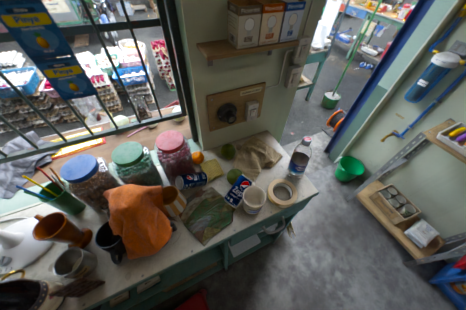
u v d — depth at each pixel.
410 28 1.195
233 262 1.330
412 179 1.499
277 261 1.424
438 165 1.322
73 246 0.605
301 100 2.807
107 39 3.986
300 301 1.274
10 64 2.066
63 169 0.558
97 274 0.573
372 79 1.492
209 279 1.334
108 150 0.886
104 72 2.397
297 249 1.483
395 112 1.459
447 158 1.266
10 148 0.803
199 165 0.850
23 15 0.336
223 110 0.742
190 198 0.742
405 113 1.402
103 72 2.280
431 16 1.061
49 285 0.490
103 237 0.595
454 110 1.165
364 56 3.929
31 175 0.779
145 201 0.559
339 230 1.591
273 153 0.910
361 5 3.367
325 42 2.185
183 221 0.683
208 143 0.890
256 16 0.488
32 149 0.635
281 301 1.270
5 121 0.544
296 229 1.583
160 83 2.960
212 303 1.250
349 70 3.494
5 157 0.610
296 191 0.756
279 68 0.755
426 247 1.382
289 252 1.467
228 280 1.335
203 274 1.269
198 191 0.759
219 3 0.503
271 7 0.488
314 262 1.429
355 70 3.503
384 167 1.344
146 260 0.602
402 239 1.412
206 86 0.666
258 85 0.753
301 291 1.310
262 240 1.423
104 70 2.367
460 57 1.071
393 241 1.550
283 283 1.336
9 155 0.615
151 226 0.564
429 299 1.309
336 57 3.844
